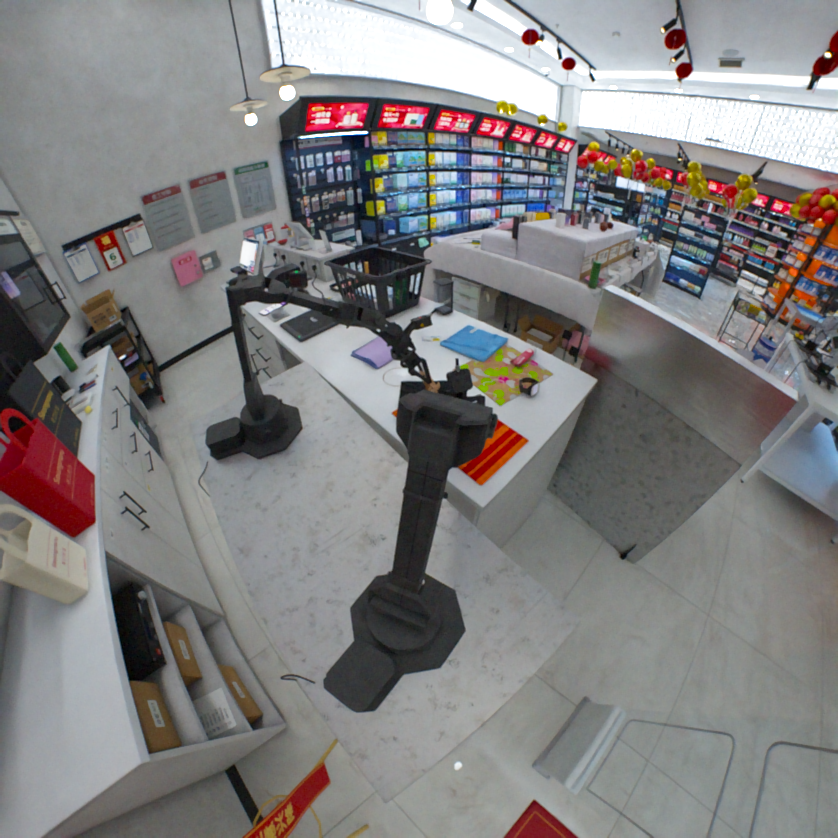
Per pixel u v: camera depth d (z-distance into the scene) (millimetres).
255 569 588
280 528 664
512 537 1580
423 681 439
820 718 608
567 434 1193
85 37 940
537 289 2320
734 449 764
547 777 729
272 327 1420
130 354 2204
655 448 1063
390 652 473
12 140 982
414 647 424
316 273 1812
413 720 387
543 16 2183
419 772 320
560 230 2087
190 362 2938
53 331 983
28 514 441
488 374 1090
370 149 2814
